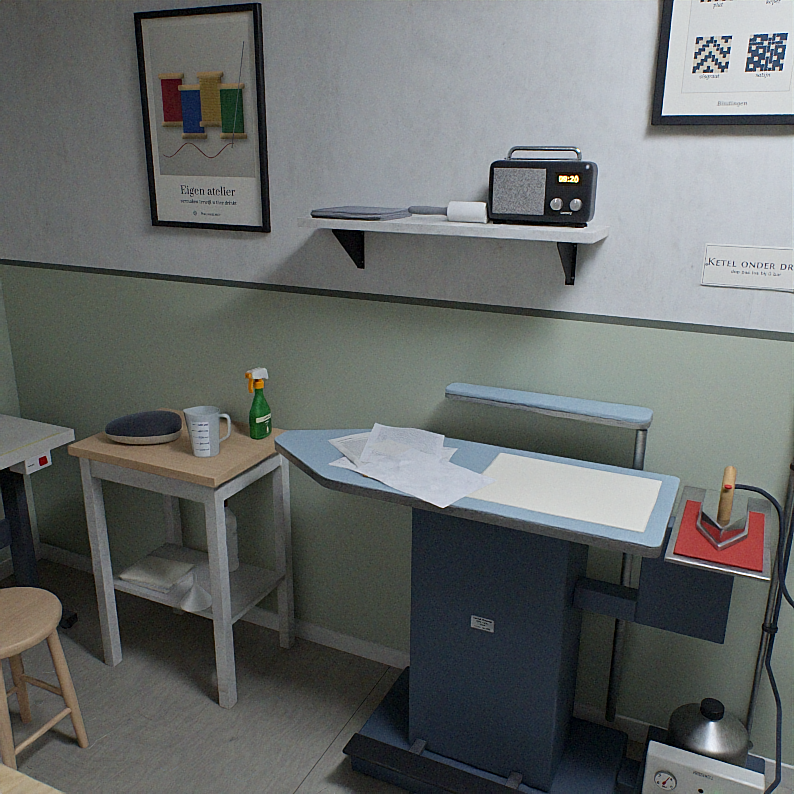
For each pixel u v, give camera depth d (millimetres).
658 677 2218
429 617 1985
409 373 2294
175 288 2586
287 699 2456
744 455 1948
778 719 1961
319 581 2668
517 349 2129
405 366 2293
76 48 2490
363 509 2503
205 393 2656
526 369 2134
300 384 2474
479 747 2032
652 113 1802
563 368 2088
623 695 2283
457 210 1963
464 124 2022
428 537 1919
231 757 2219
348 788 2115
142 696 2463
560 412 2008
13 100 2665
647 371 1994
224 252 2461
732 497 1613
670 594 1784
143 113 2422
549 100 1915
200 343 2605
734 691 2131
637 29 1790
